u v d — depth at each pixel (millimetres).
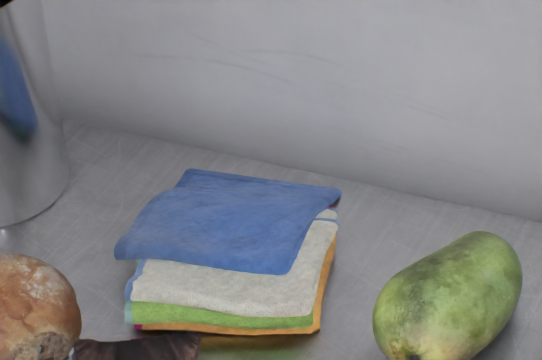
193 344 946
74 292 966
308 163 1138
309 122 1115
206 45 1117
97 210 1094
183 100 1157
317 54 1077
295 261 992
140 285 965
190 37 1119
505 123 1039
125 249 1004
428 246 1036
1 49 1010
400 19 1030
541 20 982
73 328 952
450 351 890
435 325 888
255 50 1099
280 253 983
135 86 1171
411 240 1042
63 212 1095
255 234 1008
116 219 1084
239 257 987
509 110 1032
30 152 1065
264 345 962
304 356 952
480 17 1001
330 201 1057
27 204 1082
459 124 1057
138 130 1195
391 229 1054
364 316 980
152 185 1116
